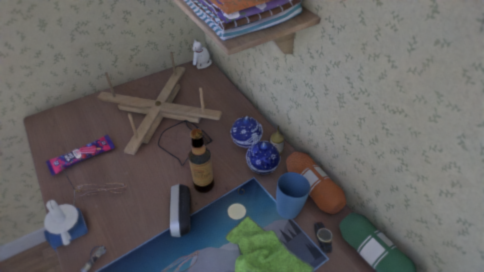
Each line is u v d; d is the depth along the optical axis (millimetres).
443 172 704
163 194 1054
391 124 779
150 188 1070
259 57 1180
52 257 1715
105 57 1360
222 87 1395
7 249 1673
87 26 1253
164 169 1118
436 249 800
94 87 1413
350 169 975
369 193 943
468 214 686
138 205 1030
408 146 761
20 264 1687
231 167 1120
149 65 1480
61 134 1227
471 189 659
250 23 798
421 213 802
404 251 906
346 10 767
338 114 927
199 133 903
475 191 653
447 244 765
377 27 712
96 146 1149
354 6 743
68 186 1078
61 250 936
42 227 1727
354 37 776
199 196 1048
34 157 1157
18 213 1596
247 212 1007
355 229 893
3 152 1375
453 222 728
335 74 877
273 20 813
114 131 1235
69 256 925
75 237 954
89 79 1381
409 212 836
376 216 955
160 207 1024
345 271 892
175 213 934
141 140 1146
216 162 1135
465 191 673
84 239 958
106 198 1047
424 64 650
